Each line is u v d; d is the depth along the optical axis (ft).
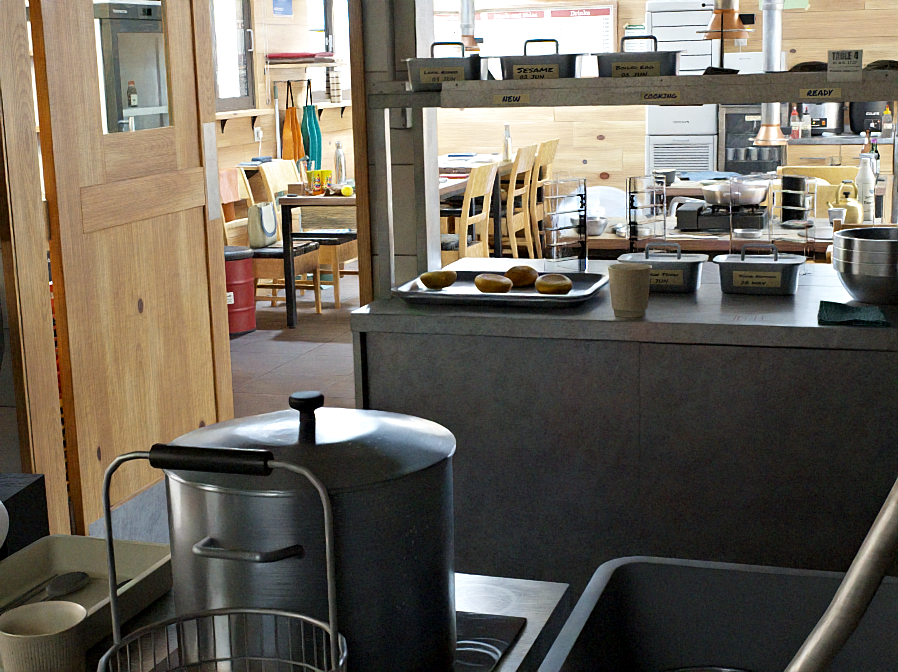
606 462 8.444
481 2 33.236
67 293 11.667
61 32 11.461
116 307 12.493
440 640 4.106
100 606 4.538
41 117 11.366
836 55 7.898
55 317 11.705
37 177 11.280
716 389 8.085
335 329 24.624
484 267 10.369
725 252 17.237
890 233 8.765
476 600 4.882
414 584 3.967
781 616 4.269
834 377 7.861
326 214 24.122
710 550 8.288
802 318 8.054
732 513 8.202
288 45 29.387
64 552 5.234
